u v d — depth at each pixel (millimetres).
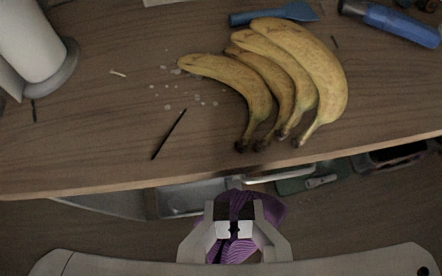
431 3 432
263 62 317
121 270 88
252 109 302
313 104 279
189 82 342
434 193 1116
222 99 332
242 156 299
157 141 305
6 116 317
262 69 317
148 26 393
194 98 331
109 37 383
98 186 280
